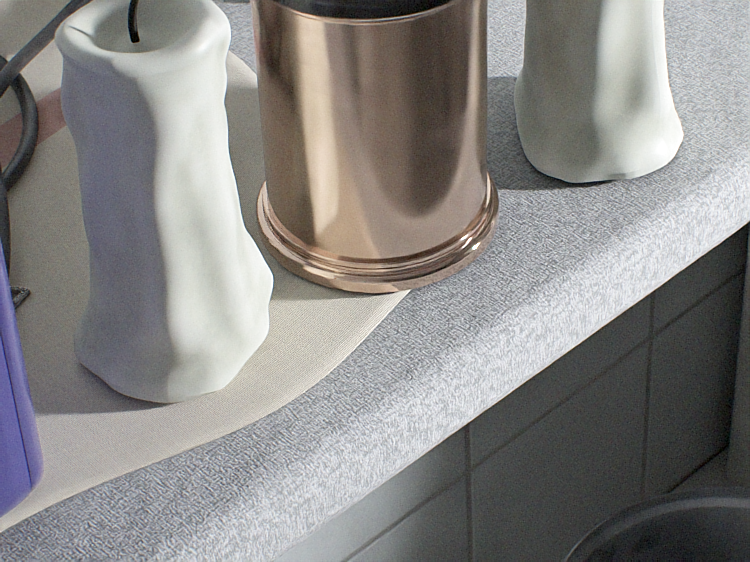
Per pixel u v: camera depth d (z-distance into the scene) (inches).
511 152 27.13
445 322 24.69
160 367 23.52
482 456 59.73
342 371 24.11
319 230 24.77
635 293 26.09
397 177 24.08
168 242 22.55
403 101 23.39
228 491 22.73
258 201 26.03
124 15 22.16
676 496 56.88
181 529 22.33
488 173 26.14
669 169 26.76
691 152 27.02
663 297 62.91
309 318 24.77
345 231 24.62
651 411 65.84
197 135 22.01
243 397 23.78
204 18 21.77
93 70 21.16
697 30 29.10
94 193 22.35
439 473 58.49
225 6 29.92
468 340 24.48
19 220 26.35
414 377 24.04
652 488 68.46
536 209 26.23
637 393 64.61
